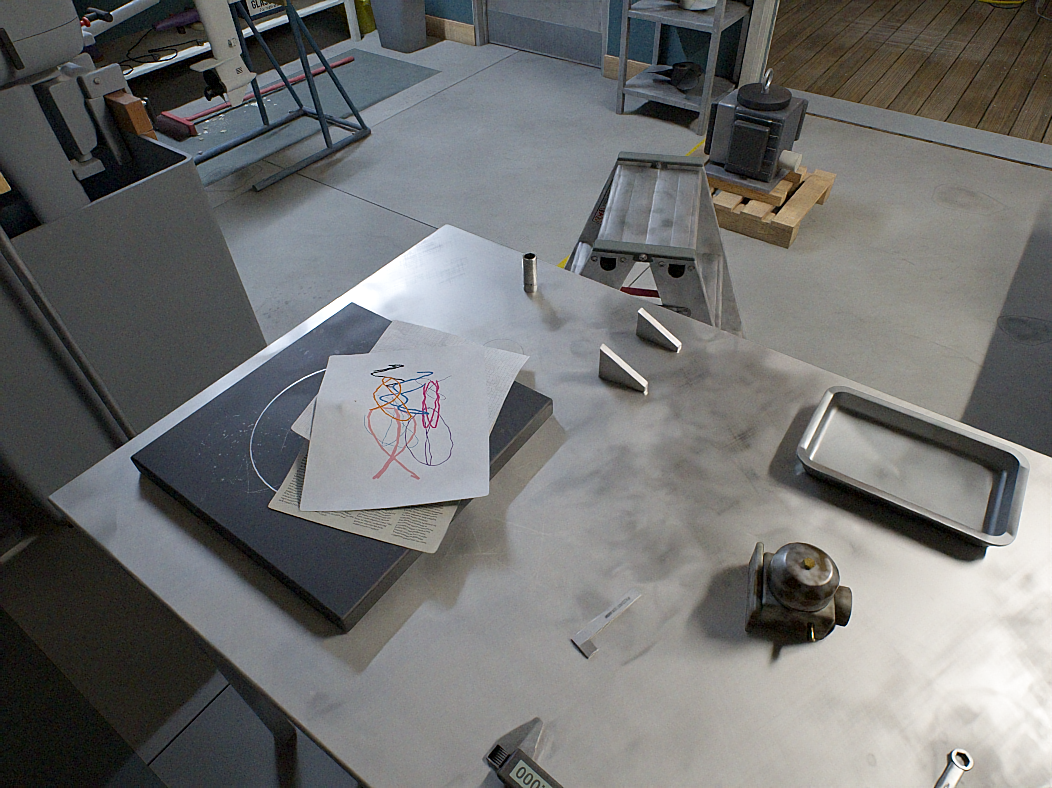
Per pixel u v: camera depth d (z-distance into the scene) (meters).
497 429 0.863
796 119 2.664
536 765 0.603
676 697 0.656
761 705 0.649
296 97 3.603
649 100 3.727
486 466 0.821
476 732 0.637
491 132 3.490
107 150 1.823
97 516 0.819
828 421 0.894
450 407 0.888
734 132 2.633
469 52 4.304
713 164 2.844
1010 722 0.633
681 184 1.563
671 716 0.644
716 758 0.617
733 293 1.829
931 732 0.629
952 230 2.763
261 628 0.714
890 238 2.732
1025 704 0.644
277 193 3.095
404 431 0.852
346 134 3.510
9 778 1.407
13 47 1.476
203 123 3.642
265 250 2.769
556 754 0.622
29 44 1.514
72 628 1.637
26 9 1.480
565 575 0.750
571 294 1.106
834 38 4.340
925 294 2.473
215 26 2.863
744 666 0.675
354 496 0.792
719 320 1.567
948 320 2.368
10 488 1.939
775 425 0.898
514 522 0.800
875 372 2.195
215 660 1.146
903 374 2.185
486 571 0.756
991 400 2.097
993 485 0.818
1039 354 2.237
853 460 0.849
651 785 0.603
